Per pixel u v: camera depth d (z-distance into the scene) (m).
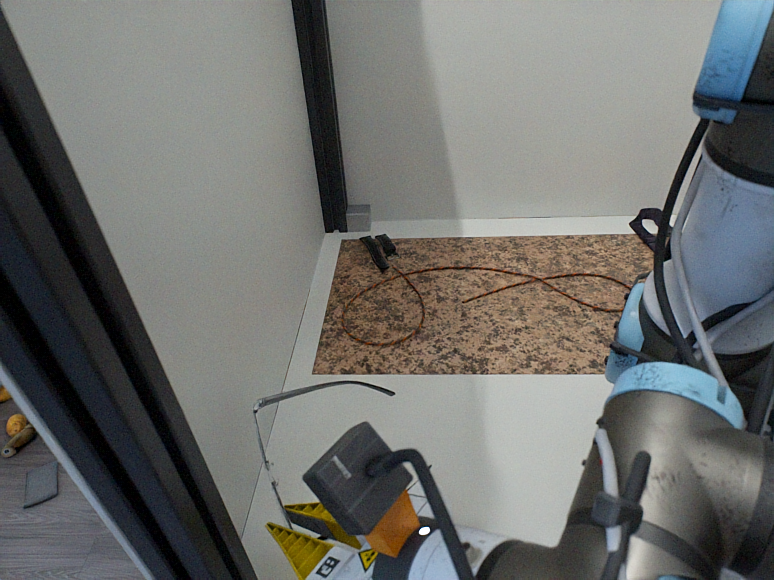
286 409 0.605
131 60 0.311
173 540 0.297
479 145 0.846
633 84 0.776
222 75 0.453
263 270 0.562
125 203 0.303
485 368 0.638
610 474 0.224
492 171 0.872
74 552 1.318
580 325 0.690
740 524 0.215
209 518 0.328
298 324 0.715
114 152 0.293
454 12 0.730
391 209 0.925
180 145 0.373
